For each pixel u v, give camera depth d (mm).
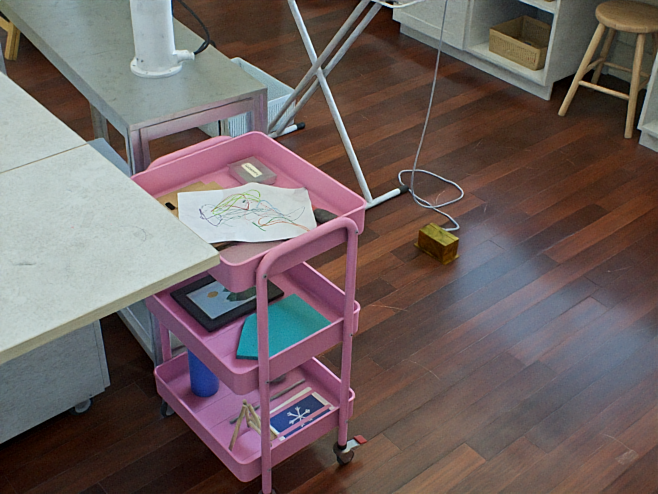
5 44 4343
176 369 2350
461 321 2789
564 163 3571
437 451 2368
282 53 4337
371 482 2281
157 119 2008
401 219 3229
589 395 2546
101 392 2509
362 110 3889
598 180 3474
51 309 1486
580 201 3352
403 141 3681
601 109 3950
